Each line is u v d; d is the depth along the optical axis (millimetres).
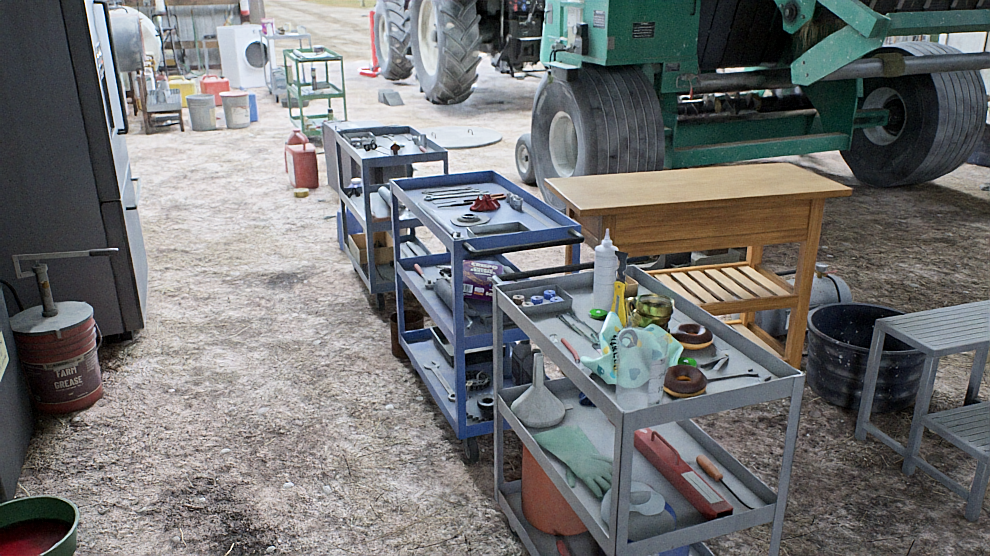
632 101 5087
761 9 6483
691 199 2976
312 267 4931
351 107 10379
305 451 3072
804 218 3137
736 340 2016
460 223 2930
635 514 1960
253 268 4924
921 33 3805
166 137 8689
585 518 1919
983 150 7093
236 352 3861
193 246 5319
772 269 4824
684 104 6501
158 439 3160
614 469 1727
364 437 3159
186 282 4718
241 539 2606
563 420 2364
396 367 3702
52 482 2903
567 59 5170
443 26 9185
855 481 2863
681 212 3008
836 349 3256
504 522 2672
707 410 1737
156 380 3608
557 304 2243
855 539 2577
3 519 2616
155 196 6478
